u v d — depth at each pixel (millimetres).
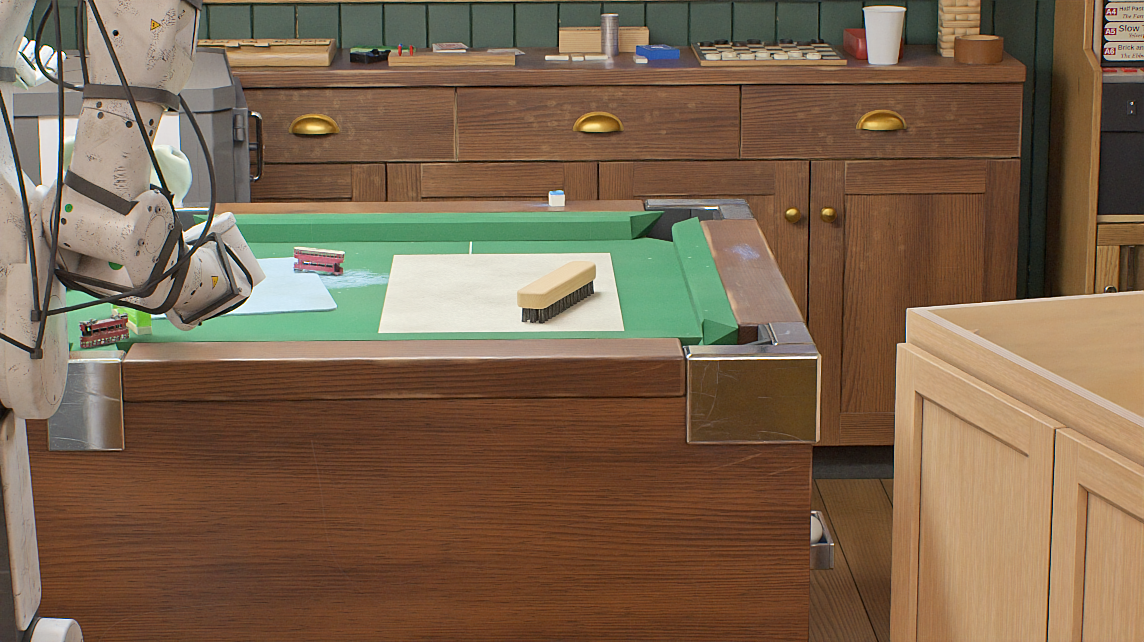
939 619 3374
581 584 3501
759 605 3513
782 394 3439
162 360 3415
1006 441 3139
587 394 3434
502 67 5513
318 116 5517
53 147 4720
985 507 3224
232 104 4778
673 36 5841
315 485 3463
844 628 4857
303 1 5776
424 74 5484
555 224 4351
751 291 3796
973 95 5539
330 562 3487
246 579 3490
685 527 3487
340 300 3933
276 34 5821
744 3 5828
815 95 5532
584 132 5538
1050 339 3484
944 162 5569
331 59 5580
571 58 5633
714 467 3469
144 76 2947
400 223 4344
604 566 3496
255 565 3486
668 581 3503
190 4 3029
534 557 3491
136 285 3024
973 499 3254
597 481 3470
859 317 5647
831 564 3963
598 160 5572
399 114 5522
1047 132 5907
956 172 5575
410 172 5549
